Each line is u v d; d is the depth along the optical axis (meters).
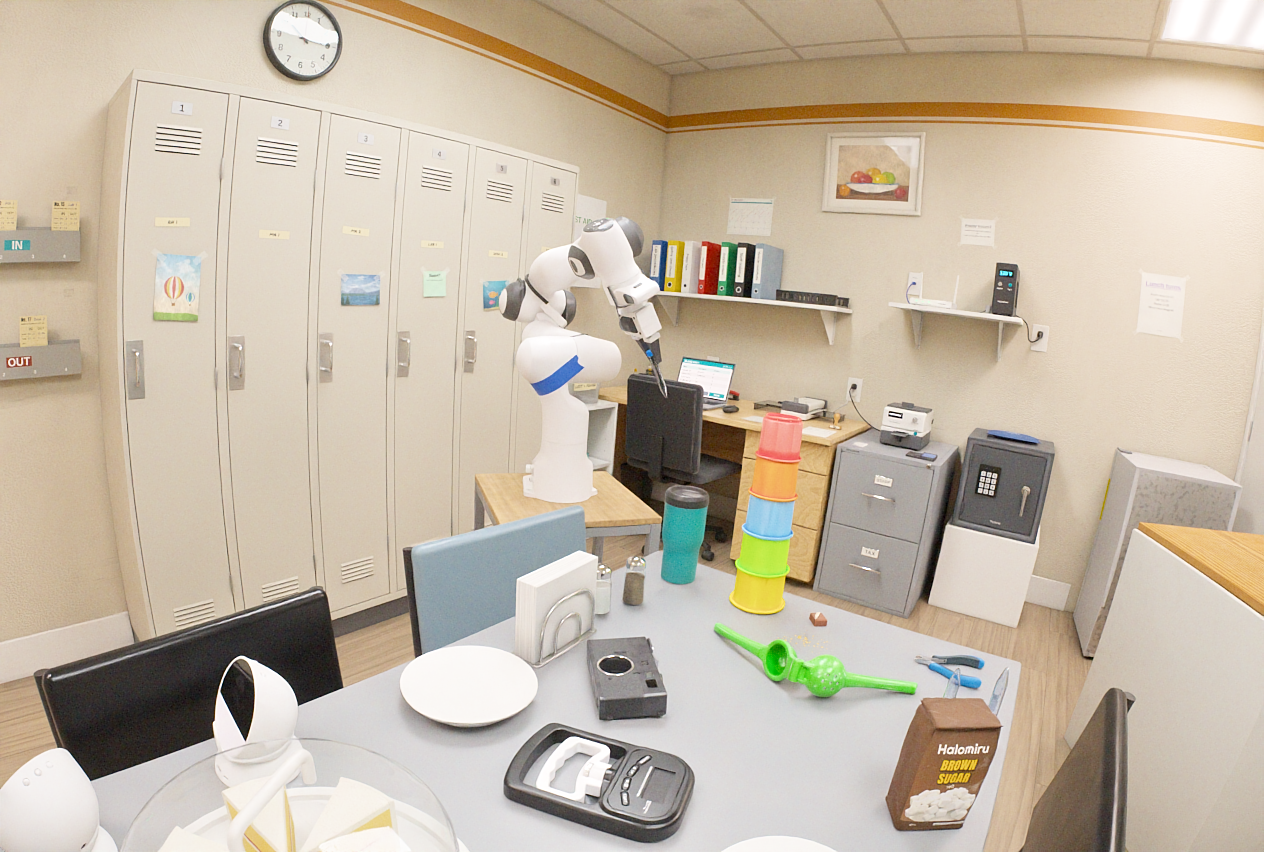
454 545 1.077
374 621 2.274
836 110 3.120
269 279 1.725
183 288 1.519
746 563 1.087
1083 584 2.524
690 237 3.779
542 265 1.584
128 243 1.371
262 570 1.857
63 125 1.388
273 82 1.898
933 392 3.015
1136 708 1.354
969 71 2.658
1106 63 2.237
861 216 3.131
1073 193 2.460
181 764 0.560
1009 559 2.512
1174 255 2.206
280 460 1.860
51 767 0.376
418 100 2.390
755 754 0.706
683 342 3.896
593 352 1.484
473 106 2.616
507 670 0.826
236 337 1.675
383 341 2.095
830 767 0.680
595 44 3.128
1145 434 2.383
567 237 2.720
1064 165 2.463
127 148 1.306
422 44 2.333
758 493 1.067
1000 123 2.616
